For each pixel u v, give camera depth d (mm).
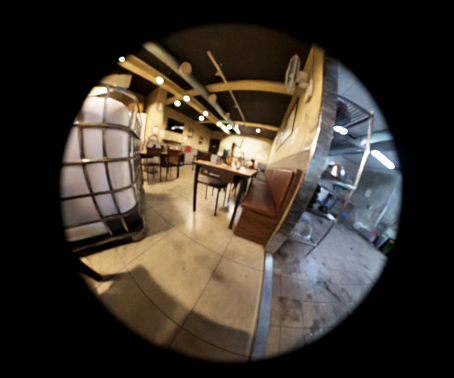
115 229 388
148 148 1282
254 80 1080
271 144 4797
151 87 1164
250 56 579
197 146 5167
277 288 458
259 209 803
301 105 704
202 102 2239
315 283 439
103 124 164
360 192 1739
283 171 863
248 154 5480
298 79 419
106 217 311
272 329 192
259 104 1908
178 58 579
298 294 385
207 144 6025
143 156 1307
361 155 1273
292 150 937
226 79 1184
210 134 5846
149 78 738
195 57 620
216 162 989
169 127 2878
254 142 5116
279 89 1088
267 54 483
